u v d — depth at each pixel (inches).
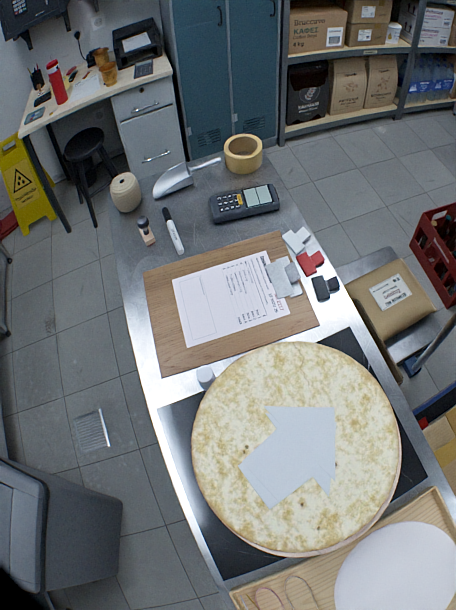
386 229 78.88
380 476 16.63
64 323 63.57
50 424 52.37
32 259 71.37
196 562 43.02
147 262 30.28
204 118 76.06
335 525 15.24
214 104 74.49
